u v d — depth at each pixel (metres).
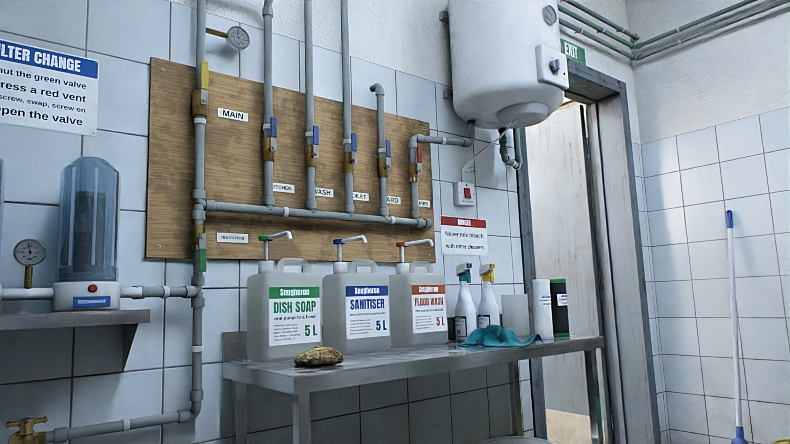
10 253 1.184
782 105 2.559
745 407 2.614
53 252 1.235
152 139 1.393
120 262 1.320
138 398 1.306
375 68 1.915
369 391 1.725
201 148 1.425
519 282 2.263
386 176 1.807
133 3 1.418
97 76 1.338
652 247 3.016
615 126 3.018
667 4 3.022
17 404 1.158
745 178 2.667
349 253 1.730
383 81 1.931
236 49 1.537
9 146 1.208
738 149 2.698
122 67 1.381
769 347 2.549
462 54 1.923
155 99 1.410
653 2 3.087
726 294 2.706
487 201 2.202
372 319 1.570
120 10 1.395
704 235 2.803
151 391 1.326
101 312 1.113
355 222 1.761
